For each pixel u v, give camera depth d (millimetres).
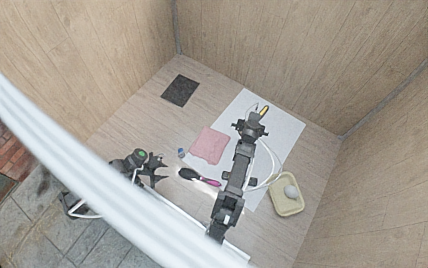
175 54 1581
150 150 1221
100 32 942
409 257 407
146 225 99
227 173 1166
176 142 1255
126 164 864
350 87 1046
